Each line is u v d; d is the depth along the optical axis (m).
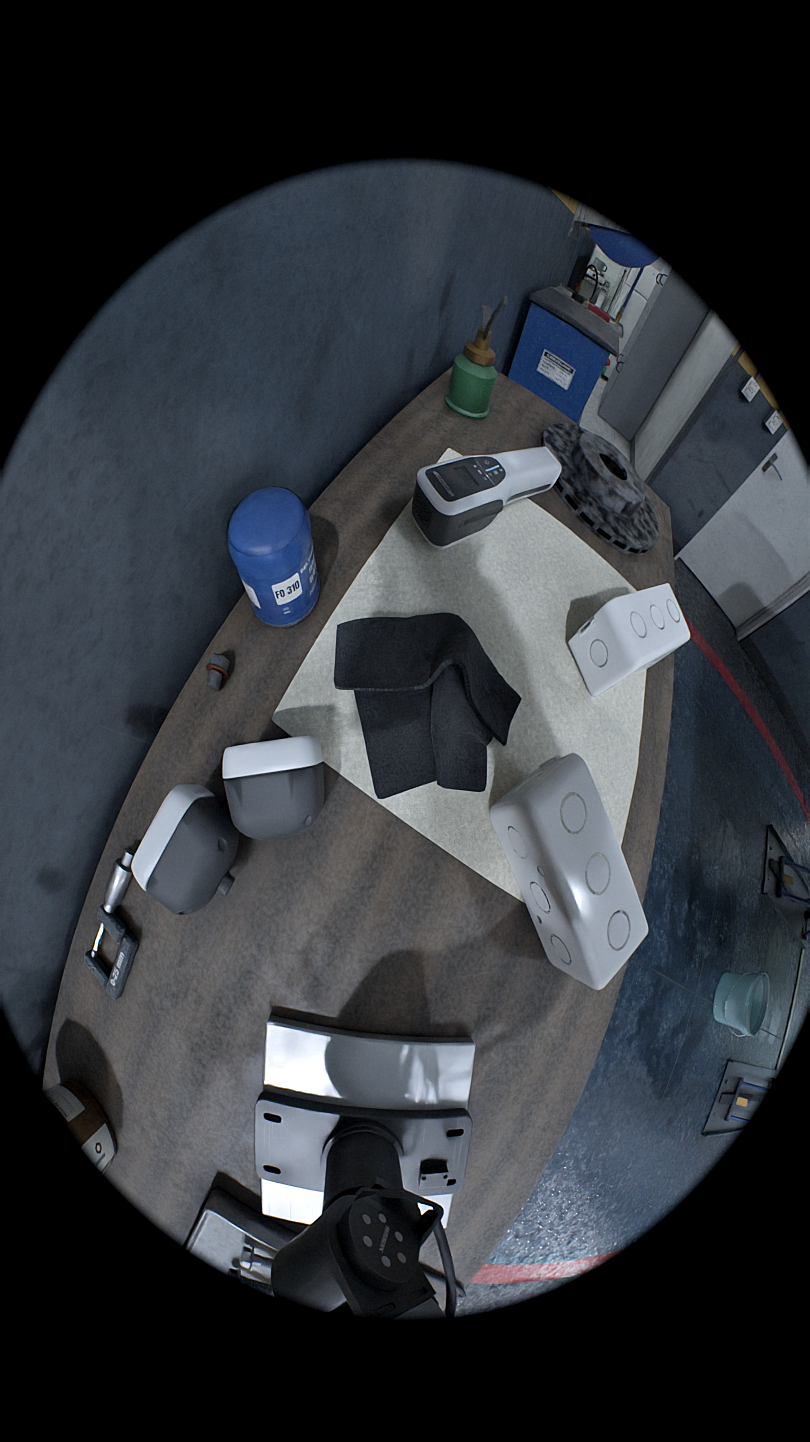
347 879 0.248
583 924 0.185
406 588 0.315
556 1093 0.223
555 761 0.236
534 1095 0.221
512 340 0.746
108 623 0.168
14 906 0.123
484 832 0.270
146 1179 0.137
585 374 0.683
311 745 0.206
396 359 0.334
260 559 0.213
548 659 0.323
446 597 0.320
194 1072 0.187
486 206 0.227
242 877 0.235
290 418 0.243
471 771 0.268
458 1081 0.209
